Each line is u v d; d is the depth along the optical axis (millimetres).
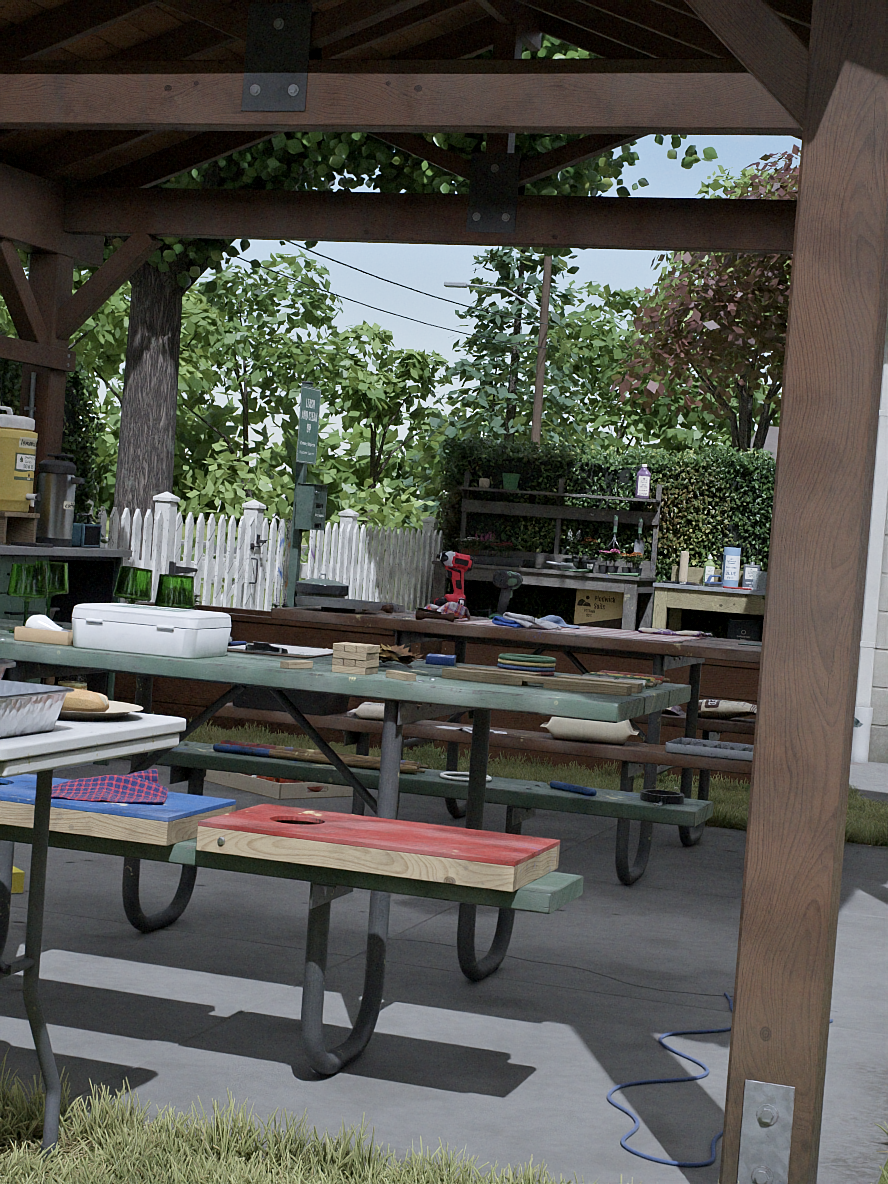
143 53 7503
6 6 6893
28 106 6064
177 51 7458
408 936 5273
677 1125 3734
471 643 9246
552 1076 4009
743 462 14152
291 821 3927
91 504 9679
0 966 3072
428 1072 3971
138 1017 4231
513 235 7821
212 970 4715
